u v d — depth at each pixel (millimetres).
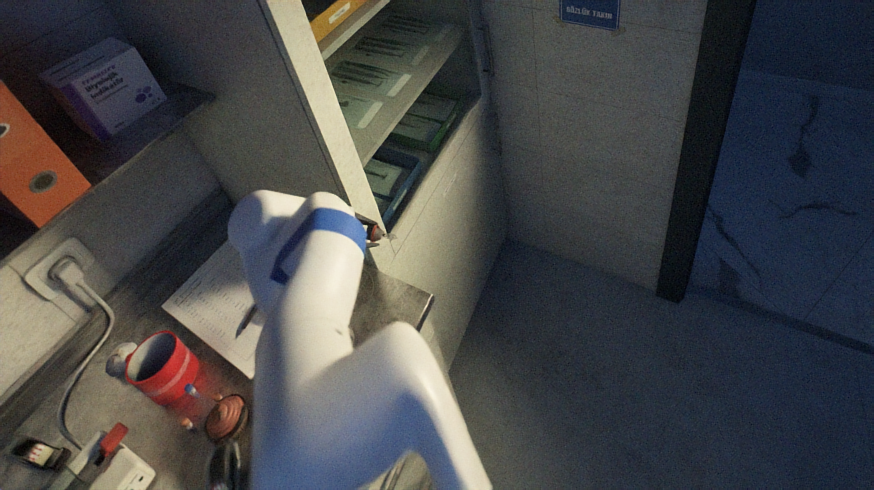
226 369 871
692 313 1672
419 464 1085
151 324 951
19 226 637
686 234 1483
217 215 1136
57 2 806
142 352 838
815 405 1430
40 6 786
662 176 1416
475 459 346
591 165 1520
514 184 1750
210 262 1038
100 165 719
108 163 721
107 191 920
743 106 2474
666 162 1379
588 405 1479
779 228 1904
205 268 1027
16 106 594
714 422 1418
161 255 1020
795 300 1677
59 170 645
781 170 2129
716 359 1551
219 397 804
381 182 1250
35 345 845
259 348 426
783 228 1902
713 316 1658
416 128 1404
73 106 717
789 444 1362
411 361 366
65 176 653
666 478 1326
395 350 370
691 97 1200
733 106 2480
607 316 1688
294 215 583
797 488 1286
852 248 1812
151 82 810
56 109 826
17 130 597
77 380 877
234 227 597
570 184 1615
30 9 774
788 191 2038
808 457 1336
